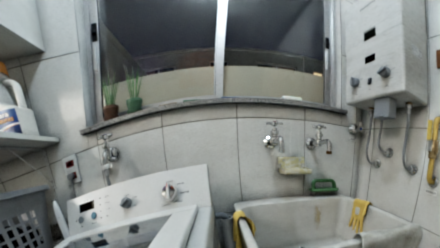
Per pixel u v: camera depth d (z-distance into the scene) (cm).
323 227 88.4
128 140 42.7
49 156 25.4
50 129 21.7
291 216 78.7
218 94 53.5
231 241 73.8
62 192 34.1
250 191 74.6
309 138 72.7
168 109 43.6
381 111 51.2
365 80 49.2
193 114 50.0
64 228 33.7
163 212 42.9
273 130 58.3
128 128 40.4
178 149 54.1
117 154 42.4
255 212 71.3
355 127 78.2
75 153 32.0
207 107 50.9
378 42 35.3
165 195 46.5
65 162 30.3
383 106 49.5
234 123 58.2
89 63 20.6
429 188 56.0
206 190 53.6
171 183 48.7
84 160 35.5
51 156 25.9
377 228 68.3
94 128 31.5
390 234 44.8
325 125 72.5
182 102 44.3
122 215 42.7
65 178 33.0
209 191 54.1
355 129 73.4
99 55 21.3
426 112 45.8
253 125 61.5
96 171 40.4
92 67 22.1
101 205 38.6
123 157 44.6
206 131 55.4
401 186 68.4
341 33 48.5
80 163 34.9
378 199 83.0
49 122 20.4
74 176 34.7
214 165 63.2
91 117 31.5
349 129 76.9
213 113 53.0
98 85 27.3
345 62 58.1
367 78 47.9
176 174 49.0
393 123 61.4
